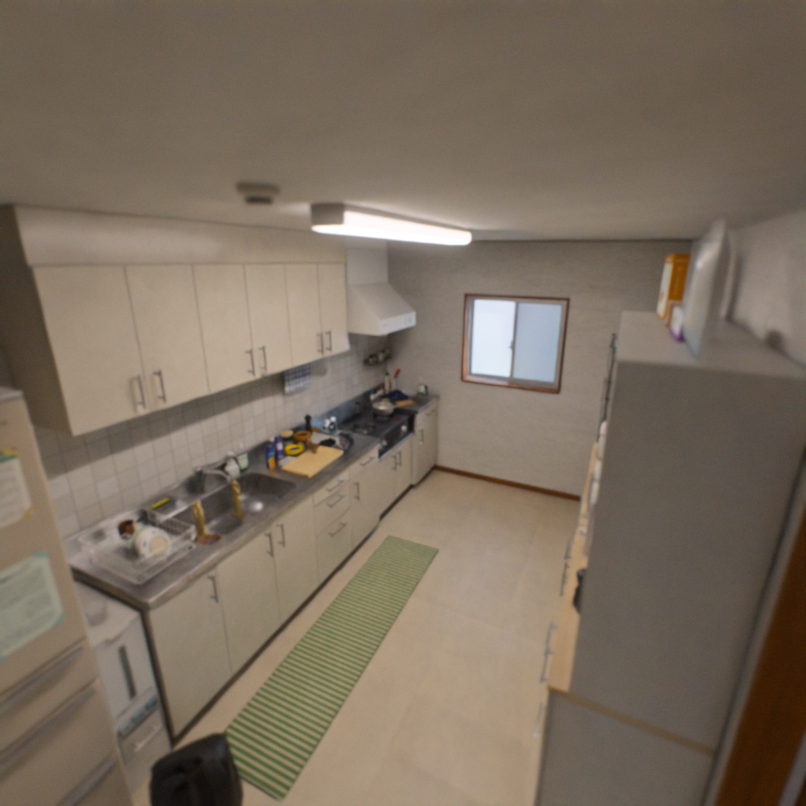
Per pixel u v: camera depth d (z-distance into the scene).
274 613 2.587
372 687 2.393
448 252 4.141
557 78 0.415
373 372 4.481
